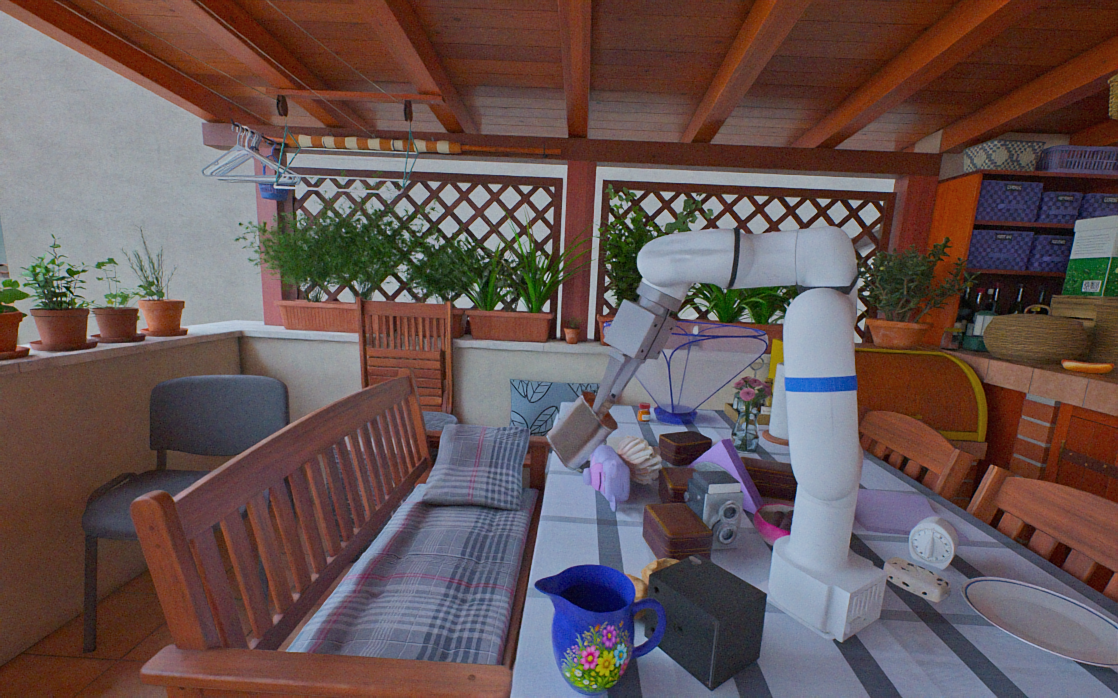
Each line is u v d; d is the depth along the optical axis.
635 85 2.195
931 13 1.613
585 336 2.670
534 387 2.446
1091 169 2.230
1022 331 1.936
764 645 0.672
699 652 0.600
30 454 1.582
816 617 0.703
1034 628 0.724
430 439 1.931
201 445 1.954
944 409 1.961
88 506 1.569
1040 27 1.656
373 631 1.085
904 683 0.618
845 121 2.209
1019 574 0.877
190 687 0.785
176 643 0.804
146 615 1.776
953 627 0.727
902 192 2.524
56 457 1.662
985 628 0.729
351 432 1.390
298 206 2.643
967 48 1.593
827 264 0.674
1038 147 2.219
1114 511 0.888
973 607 0.752
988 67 1.913
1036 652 0.684
